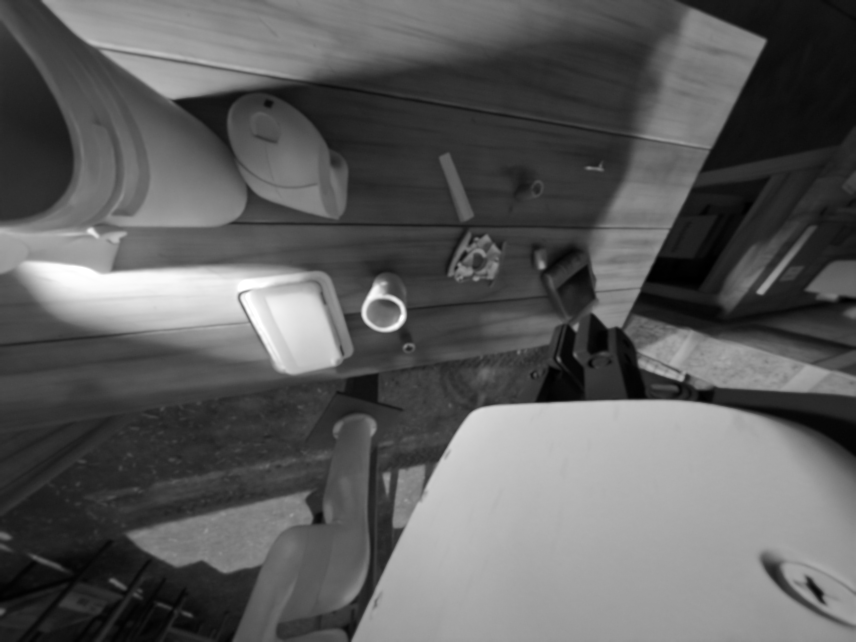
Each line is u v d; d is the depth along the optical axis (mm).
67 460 503
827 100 1441
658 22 335
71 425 514
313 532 314
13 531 1269
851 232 799
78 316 307
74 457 514
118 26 212
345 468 422
